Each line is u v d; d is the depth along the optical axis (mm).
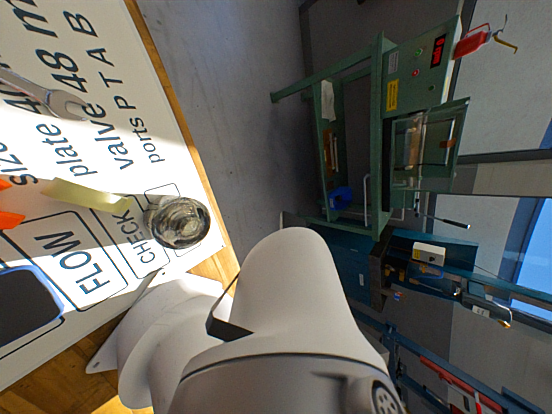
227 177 1287
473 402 2045
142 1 903
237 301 80
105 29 228
